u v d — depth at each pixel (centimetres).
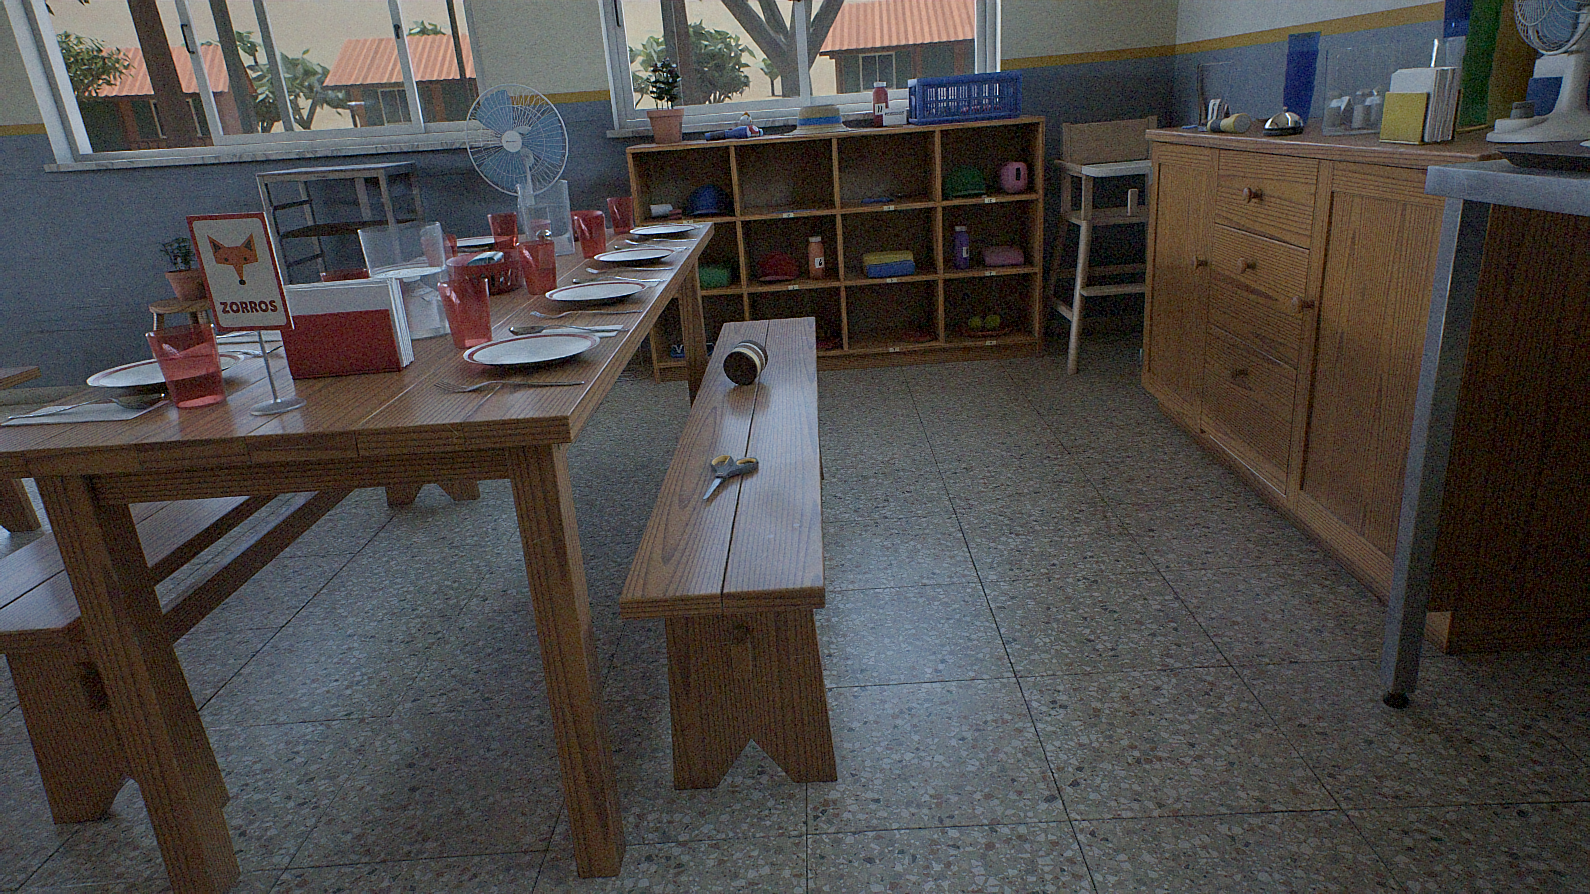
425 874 153.7
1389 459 194.1
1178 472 285.3
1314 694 181.2
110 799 172.2
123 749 168.0
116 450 118.5
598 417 378.7
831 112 393.7
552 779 173.0
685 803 164.4
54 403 139.1
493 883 150.7
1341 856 144.5
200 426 123.0
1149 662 194.3
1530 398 174.2
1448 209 150.9
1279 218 230.7
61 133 430.6
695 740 164.4
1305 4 305.6
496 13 406.8
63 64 430.4
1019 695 186.6
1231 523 251.0
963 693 188.4
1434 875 140.5
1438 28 244.3
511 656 213.6
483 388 131.3
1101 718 178.3
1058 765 166.9
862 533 260.7
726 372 234.8
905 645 206.3
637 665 206.3
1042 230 397.7
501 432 117.6
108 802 172.1
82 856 164.6
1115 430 323.1
